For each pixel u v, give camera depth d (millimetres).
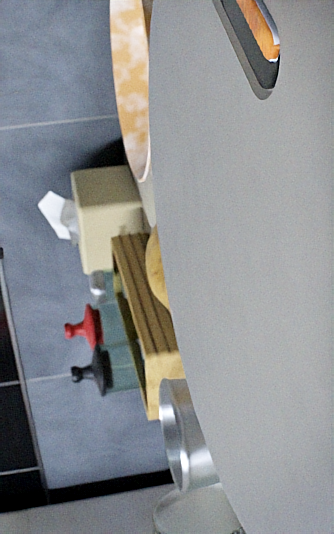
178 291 220
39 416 1274
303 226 106
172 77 184
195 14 150
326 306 103
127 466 1409
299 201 106
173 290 230
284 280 117
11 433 1282
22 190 1016
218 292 165
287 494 134
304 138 102
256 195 125
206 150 158
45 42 903
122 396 1294
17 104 942
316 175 100
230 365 163
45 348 1188
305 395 115
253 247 131
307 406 115
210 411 195
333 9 91
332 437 108
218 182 151
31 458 1331
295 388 119
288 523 137
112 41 489
